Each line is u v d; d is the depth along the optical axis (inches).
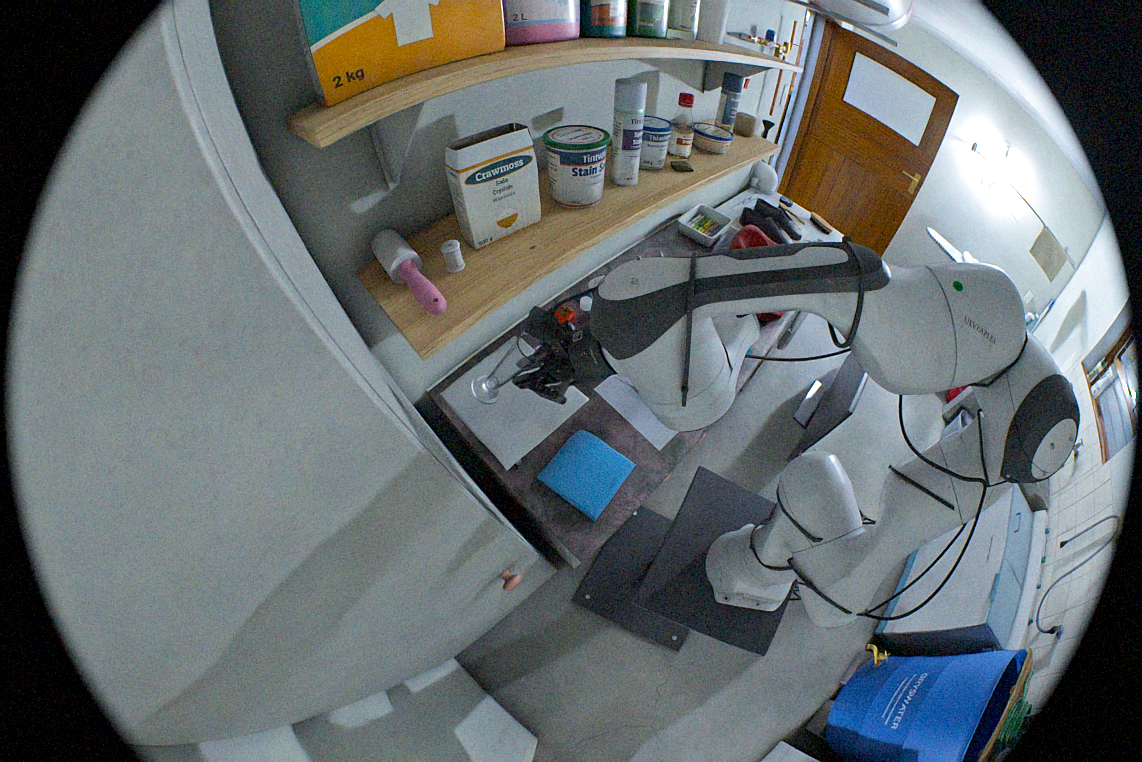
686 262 10.62
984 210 43.37
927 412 70.07
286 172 12.63
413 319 18.18
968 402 58.53
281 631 5.80
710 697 44.44
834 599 12.31
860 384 47.09
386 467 5.75
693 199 48.00
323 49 6.33
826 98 55.45
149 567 2.08
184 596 2.82
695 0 13.64
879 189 61.87
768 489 63.44
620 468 29.47
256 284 2.38
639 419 32.50
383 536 7.10
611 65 21.73
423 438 8.64
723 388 12.61
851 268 7.52
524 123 21.72
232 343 2.46
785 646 47.65
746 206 54.79
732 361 12.96
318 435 4.12
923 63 29.56
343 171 15.34
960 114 31.16
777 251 9.19
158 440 2.00
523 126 16.68
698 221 47.94
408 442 5.82
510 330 37.73
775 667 45.78
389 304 18.85
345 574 6.77
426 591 12.09
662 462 30.49
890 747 16.36
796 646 47.27
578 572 57.45
